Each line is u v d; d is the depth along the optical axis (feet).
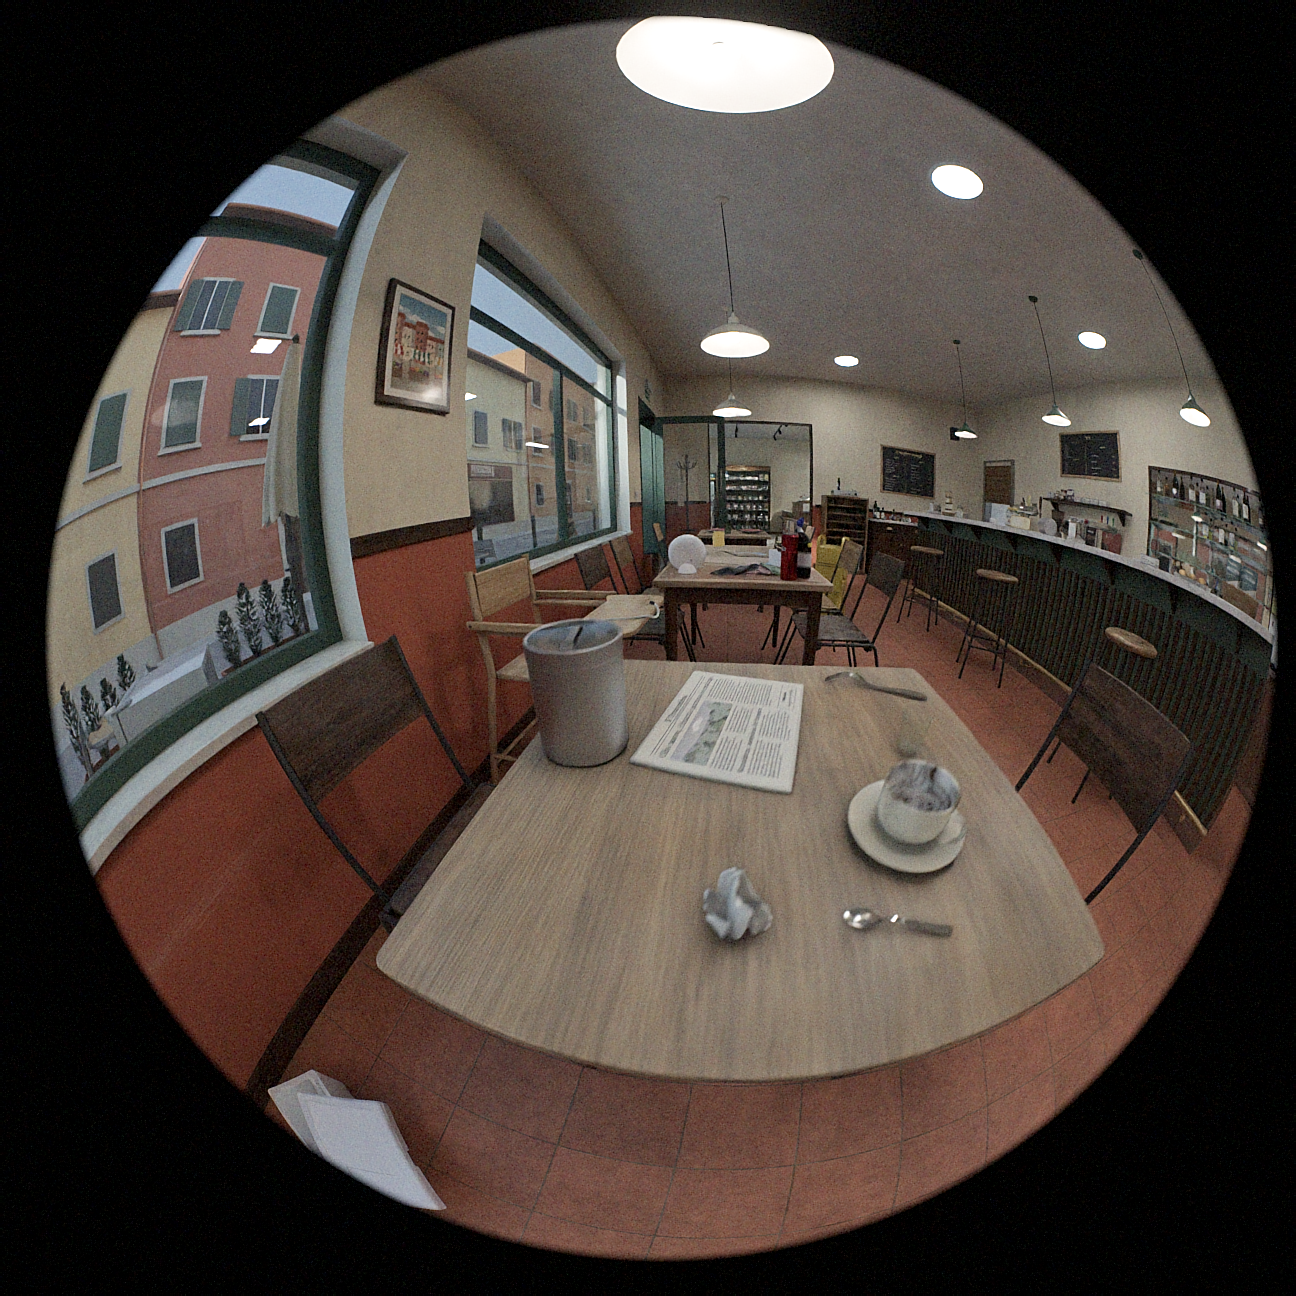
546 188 3.458
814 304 8.528
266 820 1.568
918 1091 0.835
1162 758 0.644
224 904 0.863
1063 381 6.529
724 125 1.873
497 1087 1.227
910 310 7.228
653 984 0.698
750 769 1.494
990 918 0.641
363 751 1.895
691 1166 0.678
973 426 14.840
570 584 7.857
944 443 15.729
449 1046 1.472
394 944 0.680
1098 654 4.103
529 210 3.549
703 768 1.518
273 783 1.723
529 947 0.780
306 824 1.966
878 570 5.928
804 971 0.689
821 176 2.824
